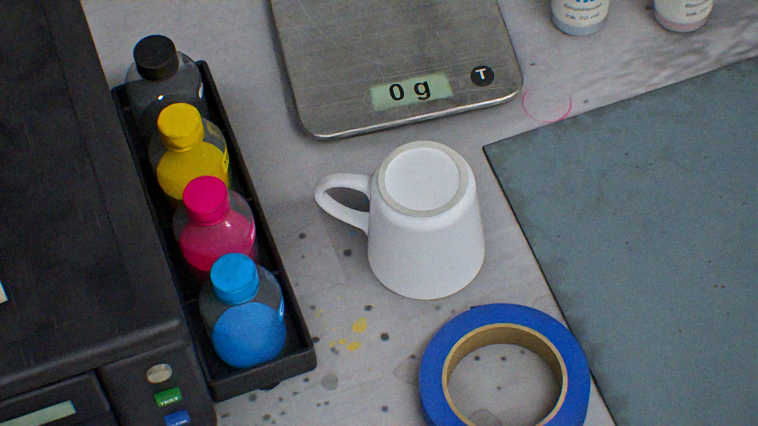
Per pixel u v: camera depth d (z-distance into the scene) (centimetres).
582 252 110.8
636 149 115.1
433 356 104.7
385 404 105.8
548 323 105.5
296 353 104.4
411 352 107.7
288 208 114.4
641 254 110.4
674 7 118.3
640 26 121.4
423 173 104.6
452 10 120.9
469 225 105.3
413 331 108.6
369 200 106.6
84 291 93.3
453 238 104.7
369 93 117.2
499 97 116.4
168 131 105.9
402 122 115.9
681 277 109.3
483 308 106.4
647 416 104.0
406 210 102.9
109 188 97.2
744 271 109.3
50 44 103.3
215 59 122.0
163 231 110.6
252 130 118.2
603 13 119.6
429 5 121.3
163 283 93.5
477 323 105.8
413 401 105.8
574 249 110.9
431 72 117.9
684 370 105.6
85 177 97.6
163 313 92.4
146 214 96.3
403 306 109.6
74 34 103.8
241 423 105.6
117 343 91.7
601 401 105.0
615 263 110.2
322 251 112.3
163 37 110.2
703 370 105.5
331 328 109.0
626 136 115.7
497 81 117.1
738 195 112.5
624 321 107.7
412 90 117.1
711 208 112.1
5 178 97.9
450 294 109.7
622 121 116.5
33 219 96.2
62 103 100.7
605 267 110.0
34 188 97.4
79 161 98.3
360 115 116.2
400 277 108.2
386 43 119.6
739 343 106.4
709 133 115.5
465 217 104.1
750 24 120.9
